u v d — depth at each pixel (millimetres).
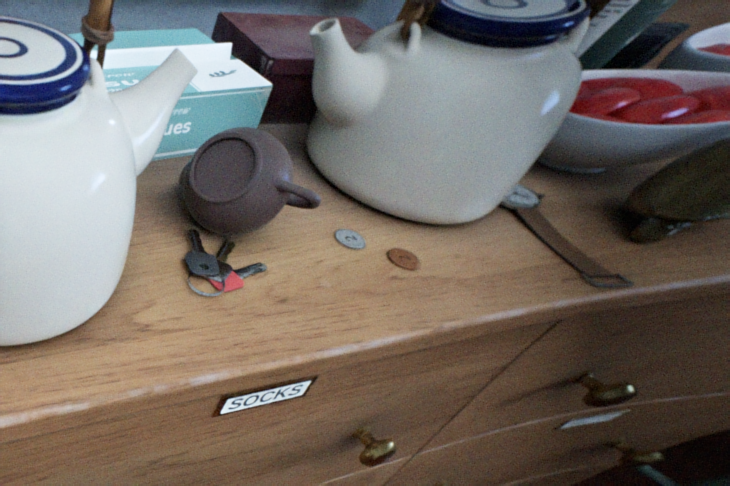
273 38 582
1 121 289
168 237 451
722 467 1489
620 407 769
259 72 563
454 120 443
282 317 405
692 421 883
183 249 443
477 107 438
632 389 610
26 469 392
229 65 539
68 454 397
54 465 401
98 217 312
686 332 606
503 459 822
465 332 435
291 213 494
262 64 556
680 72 614
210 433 446
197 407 409
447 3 454
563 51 463
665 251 512
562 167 601
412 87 451
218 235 461
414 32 455
